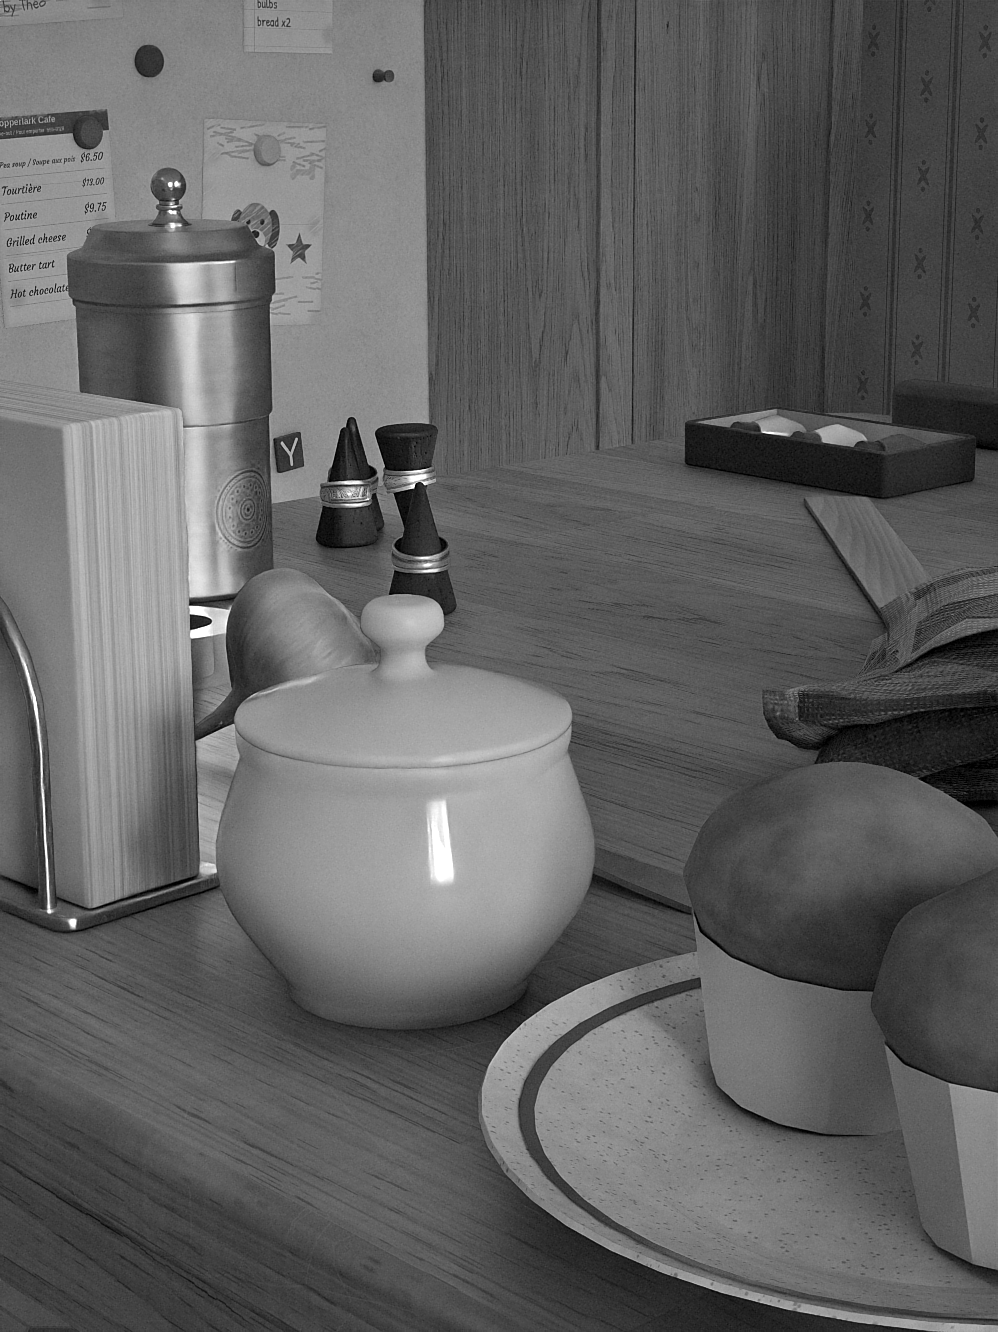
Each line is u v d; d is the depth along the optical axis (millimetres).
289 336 2611
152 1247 538
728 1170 499
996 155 3749
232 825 586
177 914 661
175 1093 553
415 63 2656
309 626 782
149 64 2429
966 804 748
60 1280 702
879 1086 508
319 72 2576
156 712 657
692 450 1286
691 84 3417
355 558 1080
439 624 587
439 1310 467
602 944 639
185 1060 570
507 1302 464
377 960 568
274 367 2605
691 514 1168
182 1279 654
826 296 3668
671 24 3372
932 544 1102
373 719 571
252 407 995
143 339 971
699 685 878
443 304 3197
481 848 565
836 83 3597
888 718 747
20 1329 1958
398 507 1105
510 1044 529
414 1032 585
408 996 578
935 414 1347
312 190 2596
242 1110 545
